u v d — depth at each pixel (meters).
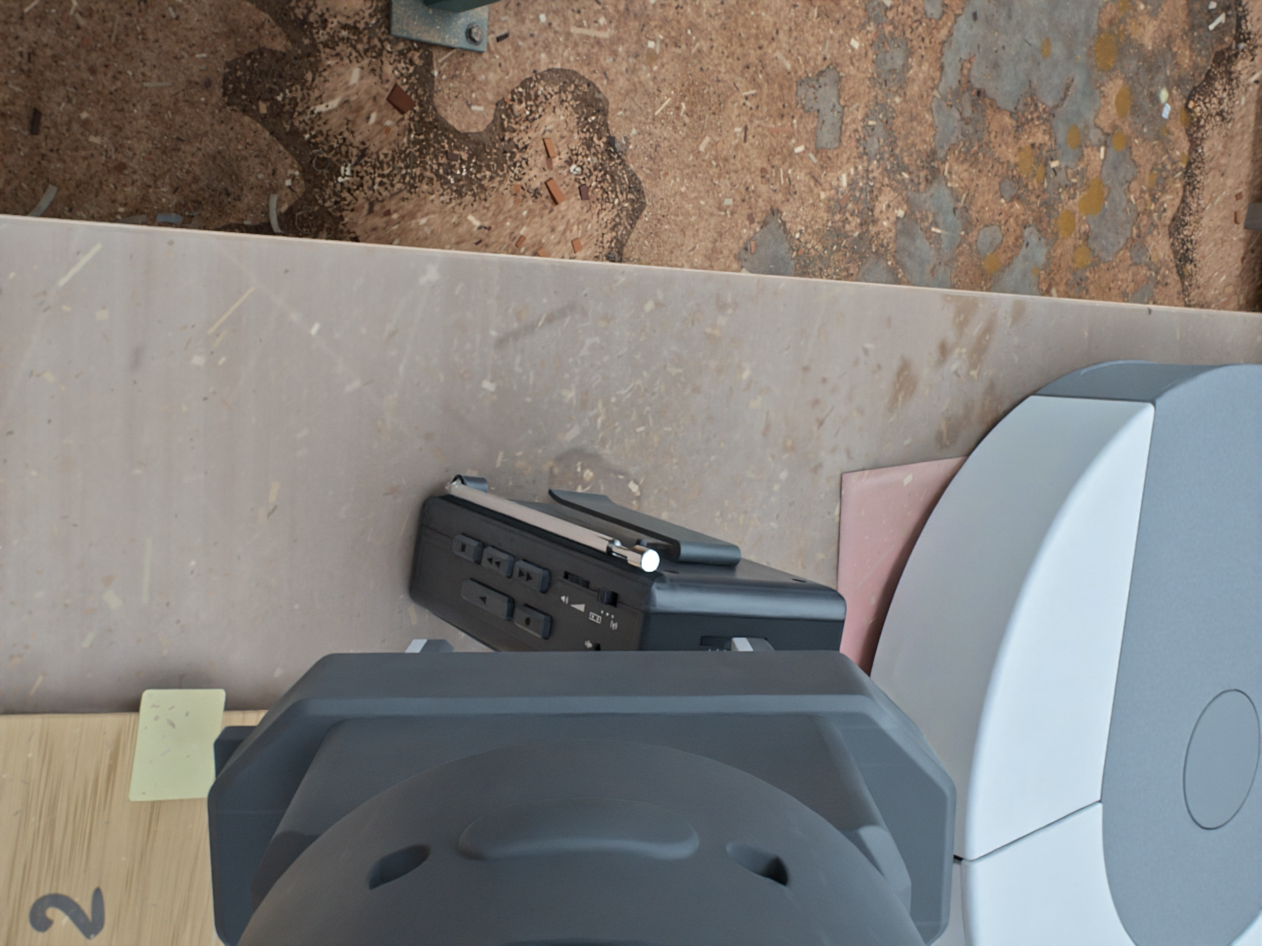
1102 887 0.501
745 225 1.461
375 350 0.369
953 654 0.469
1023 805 0.468
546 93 1.284
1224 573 0.534
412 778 0.142
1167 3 1.840
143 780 0.339
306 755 0.199
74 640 0.334
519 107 1.270
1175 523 0.509
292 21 1.131
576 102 1.306
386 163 1.202
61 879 0.331
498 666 0.215
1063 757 0.479
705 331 0.437
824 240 1.534
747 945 0.105
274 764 0.200
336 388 0.364
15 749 0.319
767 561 0.471
